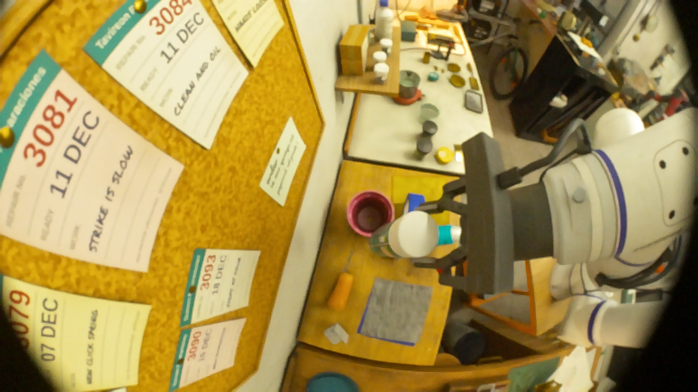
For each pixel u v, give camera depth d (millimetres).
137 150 92
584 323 183
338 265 620
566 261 83
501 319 630
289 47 267
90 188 61
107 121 70
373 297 551
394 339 469
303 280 537
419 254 216
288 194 344
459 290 1157
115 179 77
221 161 178
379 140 842
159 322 95
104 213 69
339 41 548
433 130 726
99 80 60
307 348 512
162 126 111
